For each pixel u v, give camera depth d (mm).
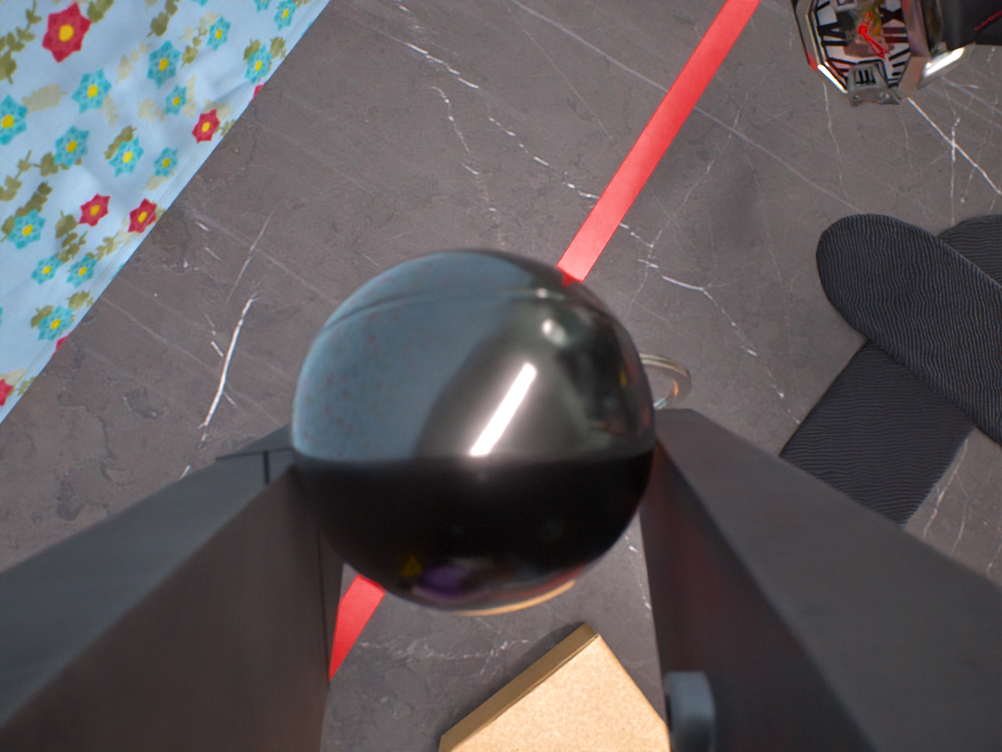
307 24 396
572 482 62
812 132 394
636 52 400
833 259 378
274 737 67
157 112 333
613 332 69
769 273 380
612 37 402
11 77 259
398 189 383
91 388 361
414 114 391
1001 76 403
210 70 349
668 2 406
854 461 359
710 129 393
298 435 68
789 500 58
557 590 70
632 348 71
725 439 77
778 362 371
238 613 60
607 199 385
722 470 66
